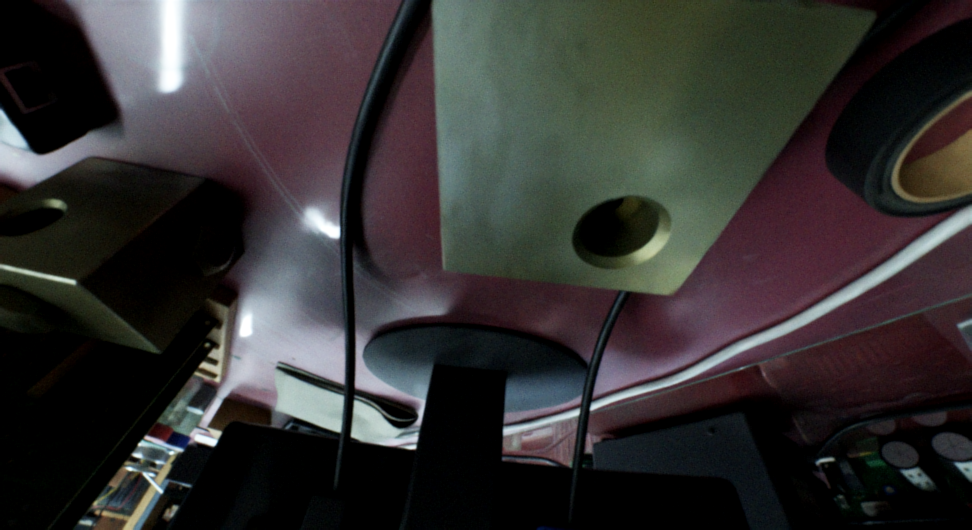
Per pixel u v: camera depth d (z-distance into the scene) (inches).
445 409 7.36
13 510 4.22
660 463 10.50
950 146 3.50
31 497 4.41
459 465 6.51
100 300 3.92
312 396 12.54
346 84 4.00
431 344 7.92
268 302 8.16
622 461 11.62
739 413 9.35
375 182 5.06
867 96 3.18
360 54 3.72
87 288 3.74
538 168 2.38
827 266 5.17
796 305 5.97
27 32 3.65
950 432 9.40
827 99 3.41
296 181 5.21
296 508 6.58
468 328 7.56
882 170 3.20
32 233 3.97
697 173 2.24
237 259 6.55
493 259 3.13
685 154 2.15
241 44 3.74
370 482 6.94
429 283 6.75
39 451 4.78
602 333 6.17
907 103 2.82
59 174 4.83
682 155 2.16
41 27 3.75
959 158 3.39
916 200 3.38
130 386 6.15
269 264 6.96
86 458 5.08
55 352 5.72
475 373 7.98
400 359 8.52
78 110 4.62
